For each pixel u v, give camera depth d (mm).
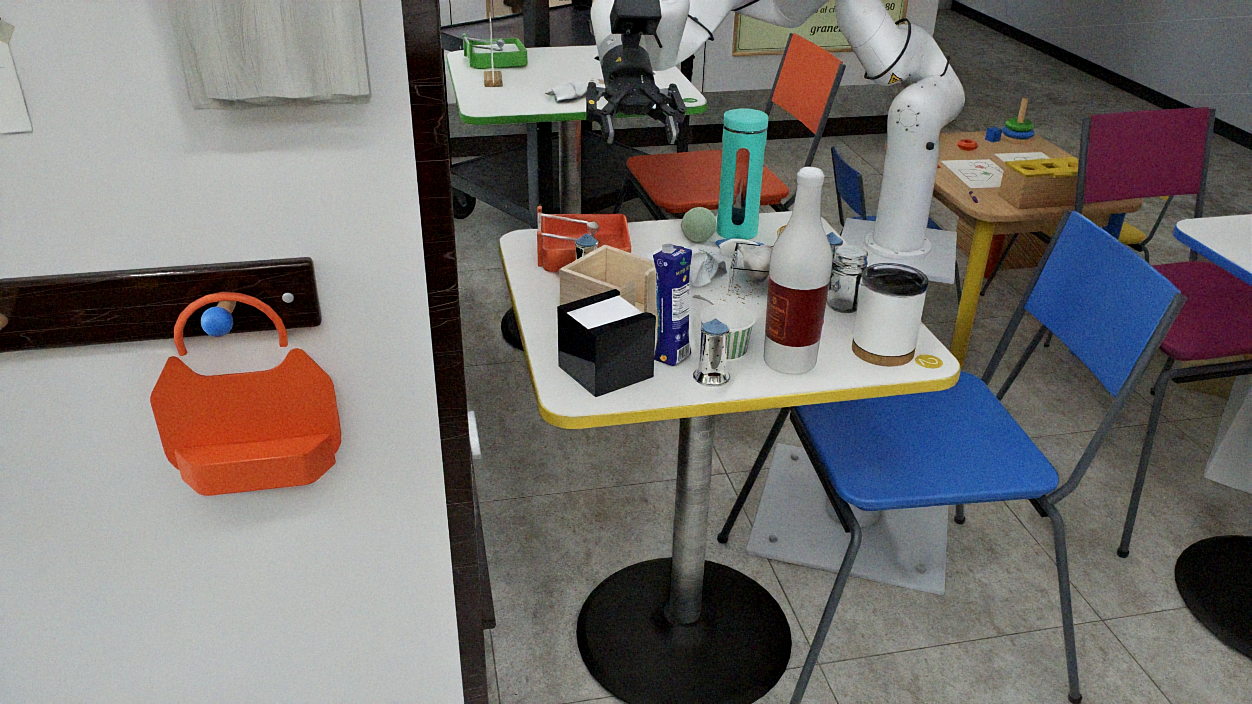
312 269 1081
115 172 1003
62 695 1317
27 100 954
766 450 2076
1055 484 1702
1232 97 4503
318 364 1154
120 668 1314
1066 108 4990
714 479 2427
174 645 1313
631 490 2386
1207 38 4611
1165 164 2397
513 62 2722
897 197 1893
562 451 2513
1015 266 3432
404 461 1243
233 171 1026
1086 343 1753
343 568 1306
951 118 1867
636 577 2101
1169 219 3823
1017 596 2108
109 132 983
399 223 1089
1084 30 5431
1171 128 2373
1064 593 1766
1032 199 2624
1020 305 1922
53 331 1054
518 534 2247
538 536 2243
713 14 1709
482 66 2705
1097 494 2401
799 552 2193
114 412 1132
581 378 1379
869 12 1803
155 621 1288
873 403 1898
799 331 1378
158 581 1258
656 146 4426
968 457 1758
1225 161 4378
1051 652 1978
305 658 1369
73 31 933
